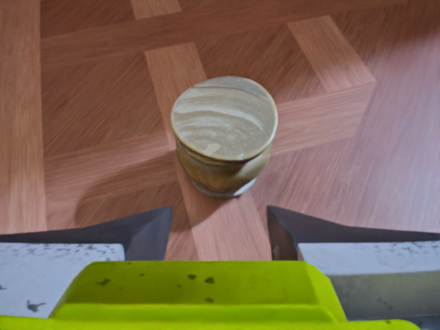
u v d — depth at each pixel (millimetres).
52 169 210
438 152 215
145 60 258
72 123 228
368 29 275
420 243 74
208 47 264
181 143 167
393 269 66
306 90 242
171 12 286
